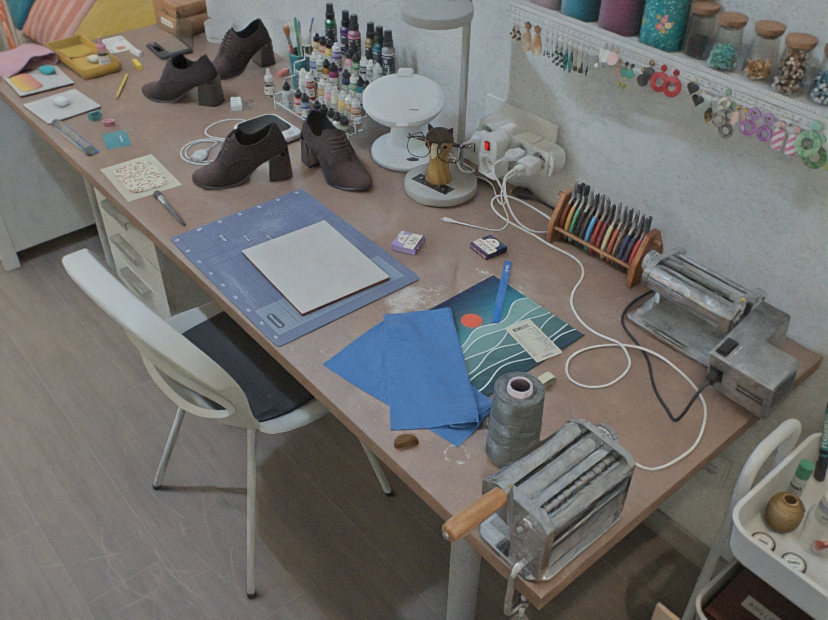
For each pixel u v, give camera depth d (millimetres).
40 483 2157
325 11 2248
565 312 1565
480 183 1932
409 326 1510
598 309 1573
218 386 1443
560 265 1682
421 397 1375
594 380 1422
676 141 1542
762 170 1429
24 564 1969
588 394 1395
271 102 2255
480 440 1312
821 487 1367
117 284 1471
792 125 1353
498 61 1816
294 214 1814
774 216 1448
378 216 1817
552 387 1407
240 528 2056
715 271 1596
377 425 1335
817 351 1494
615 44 1436
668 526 2008
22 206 2791
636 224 1603
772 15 1304
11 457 2224
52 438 2278
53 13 3168
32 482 2160
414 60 2040
